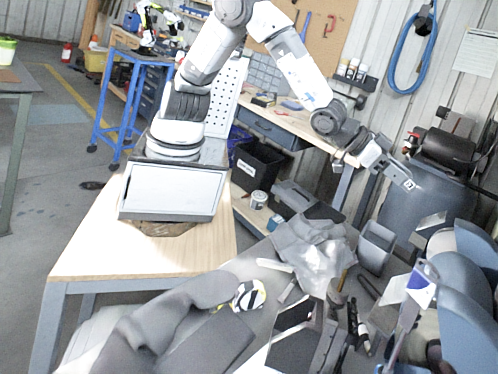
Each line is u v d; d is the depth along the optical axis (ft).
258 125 5.709
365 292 2.139
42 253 4.412
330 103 1.976
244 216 6.002
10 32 15.183
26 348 3.275
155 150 2.411
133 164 2.268
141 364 1.313
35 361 2.003
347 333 1.417
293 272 2.119
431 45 5.606
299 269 2.114
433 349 1.345
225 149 2.874
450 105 5.729
